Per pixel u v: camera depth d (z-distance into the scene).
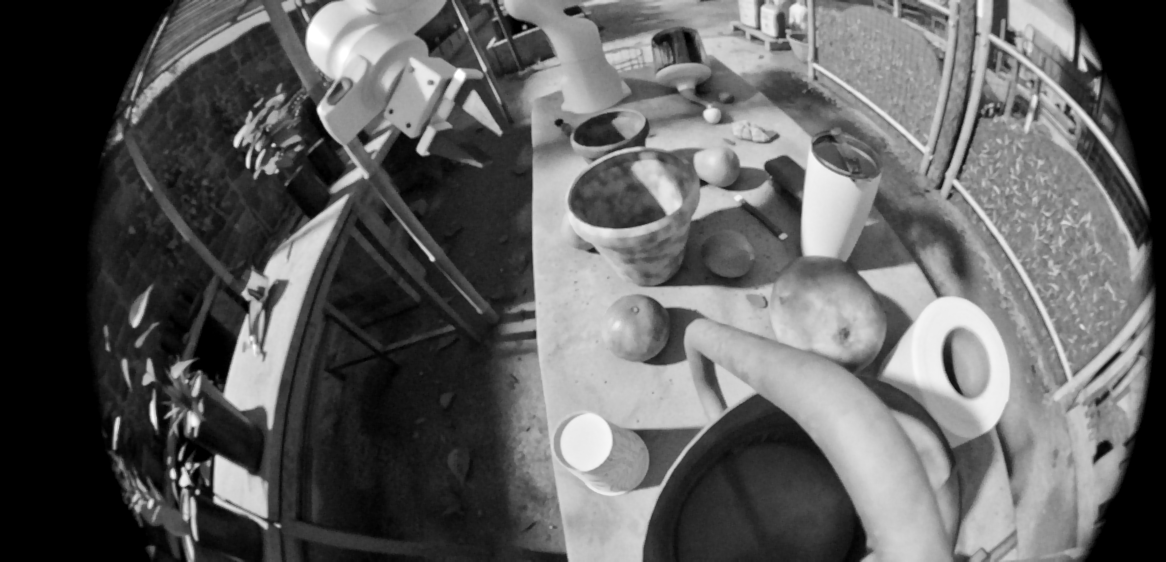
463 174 2.119
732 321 0.437
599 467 0.276
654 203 0.500
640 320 0.396
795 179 0.487
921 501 0.052
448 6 7.836
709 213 0.546
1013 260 0.779
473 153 0.292
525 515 0.931
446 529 0.930
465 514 0.955
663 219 0.366
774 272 0.461
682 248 0.449
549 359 0.467
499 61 3.148
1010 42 0.909
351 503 1.023
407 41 0.236
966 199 1.014
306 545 0.533
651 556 0.160
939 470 0.131
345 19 0.203
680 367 0.421
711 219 0.538
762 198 0.540
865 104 1.569
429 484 1.034
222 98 1.268
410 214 0.898
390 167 2.064
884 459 0.063
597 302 0.500
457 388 1.236
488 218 1.761
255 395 0.418
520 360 1.244
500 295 1.428
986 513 0.187
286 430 0.395
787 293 0.330
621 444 0.302
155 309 0.744
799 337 0.311
